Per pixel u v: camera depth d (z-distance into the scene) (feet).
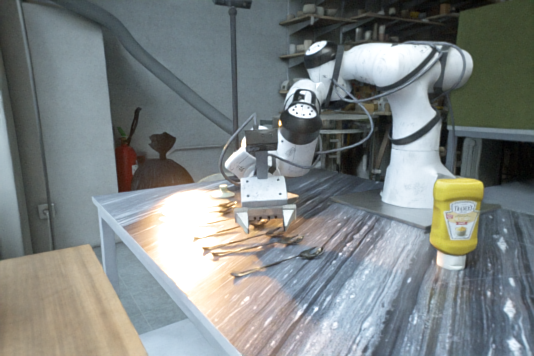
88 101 8.138
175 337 4.189
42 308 1.171
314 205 3.391
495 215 3.111
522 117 8.393
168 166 8.225
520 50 8.309
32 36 7.476
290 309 1.737
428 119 3.086
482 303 1.803
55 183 8.097
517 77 8.394
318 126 2.924
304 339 1.528
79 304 1.188
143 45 10.120
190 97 8.411
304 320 1.654
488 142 11.619
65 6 7.358
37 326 1.082
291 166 3.091
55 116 7.884
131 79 10.110
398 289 1.921
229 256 2.309
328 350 1.464
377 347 1.484
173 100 10.764
